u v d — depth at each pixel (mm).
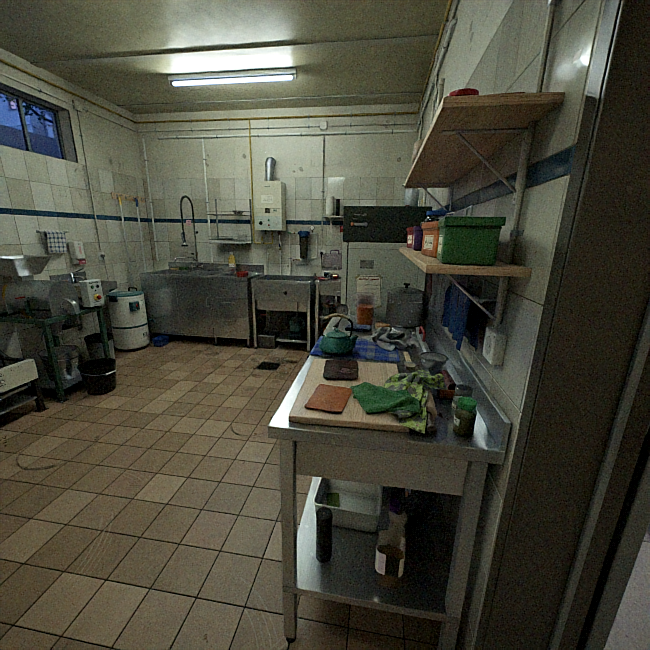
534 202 741
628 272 578
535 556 763
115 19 2287
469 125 782
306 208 4107
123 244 4081
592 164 545
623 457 668
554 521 731
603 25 526
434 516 1355
